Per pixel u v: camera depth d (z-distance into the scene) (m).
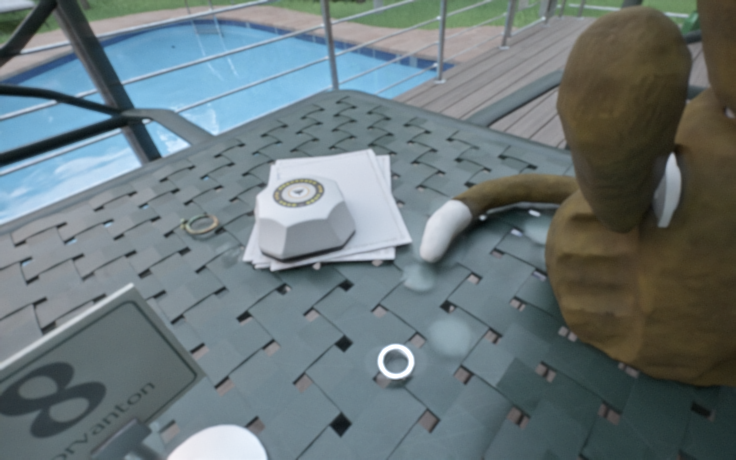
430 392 0.196
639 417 0.180
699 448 0.168
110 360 0.101
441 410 0.190
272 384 0.206
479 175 0.357
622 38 0.071
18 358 0.083
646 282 0.164
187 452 0.177
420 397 0.195
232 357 0.221
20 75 4.012
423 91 2.466
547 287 0.245
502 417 0.184
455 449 0.175
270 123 0.489
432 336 0.220
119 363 0.103
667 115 0.073
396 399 0.195
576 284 0.202
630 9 0.073
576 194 0.214
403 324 0.232
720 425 0.175
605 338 0.198
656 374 0.188
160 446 0.185
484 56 2.971
